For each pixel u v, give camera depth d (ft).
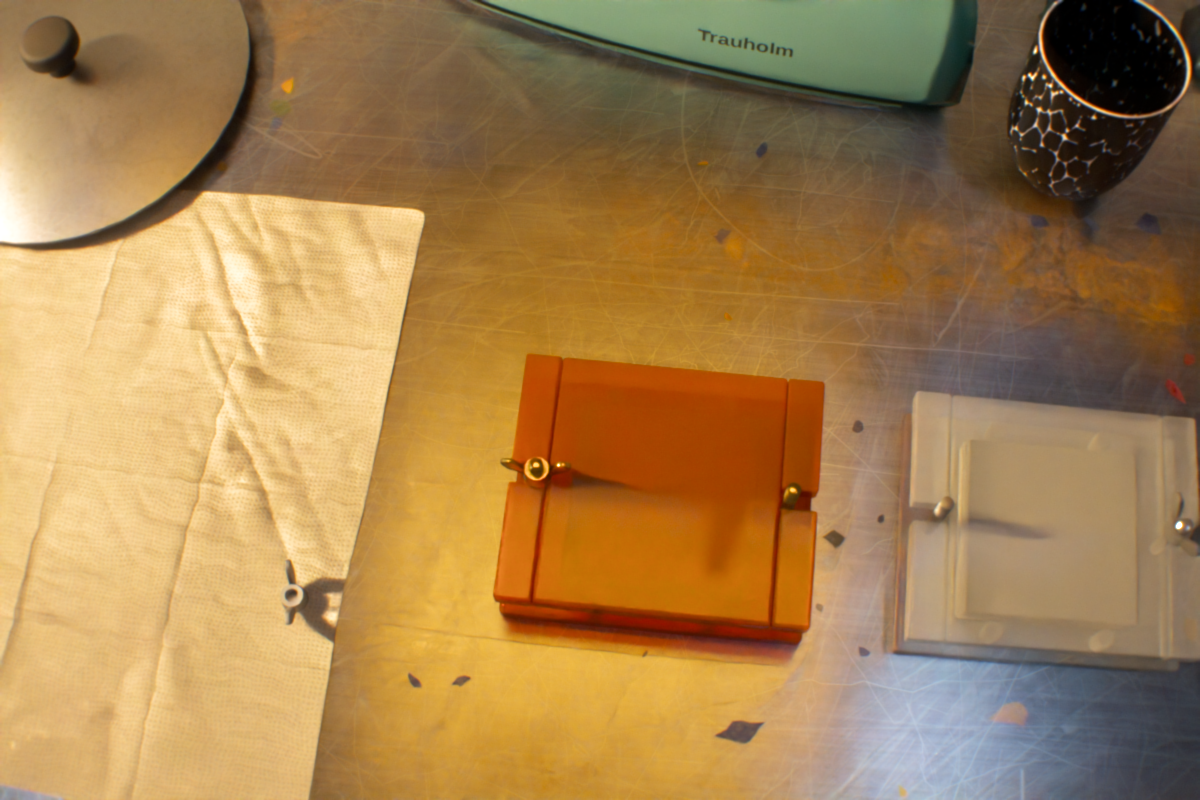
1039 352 2.042
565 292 2.087
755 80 2.205
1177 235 2.119
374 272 2.101
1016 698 1.844
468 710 1.850
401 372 2.041
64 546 1.937
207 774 1.810
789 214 2.135
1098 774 1.800
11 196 2.116
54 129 2.142
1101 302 2.074
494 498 1.965
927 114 2.206
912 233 2.121
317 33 2.282
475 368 2.042
